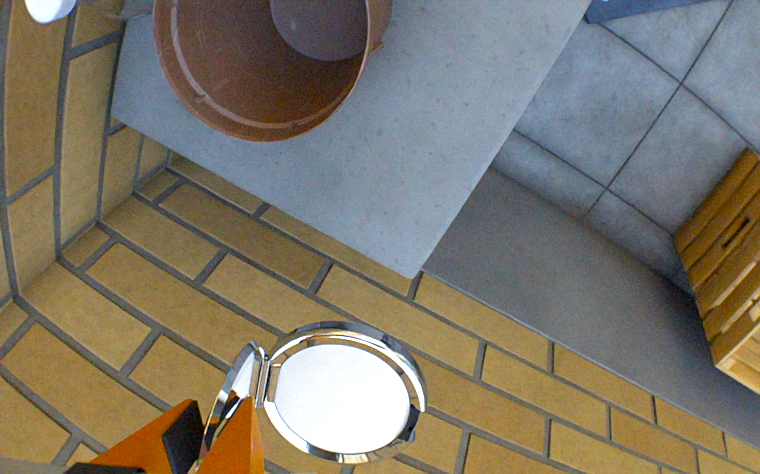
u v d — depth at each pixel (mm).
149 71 398
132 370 429
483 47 323
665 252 1074
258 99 300
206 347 483
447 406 557
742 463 698
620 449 615
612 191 1038
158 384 428
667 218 1029
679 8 779
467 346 646
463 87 343
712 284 831
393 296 657
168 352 458
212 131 416
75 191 446
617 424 648
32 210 383
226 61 301
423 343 619
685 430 699
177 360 457
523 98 335
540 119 1001
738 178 866
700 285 868
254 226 643
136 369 428
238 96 295
